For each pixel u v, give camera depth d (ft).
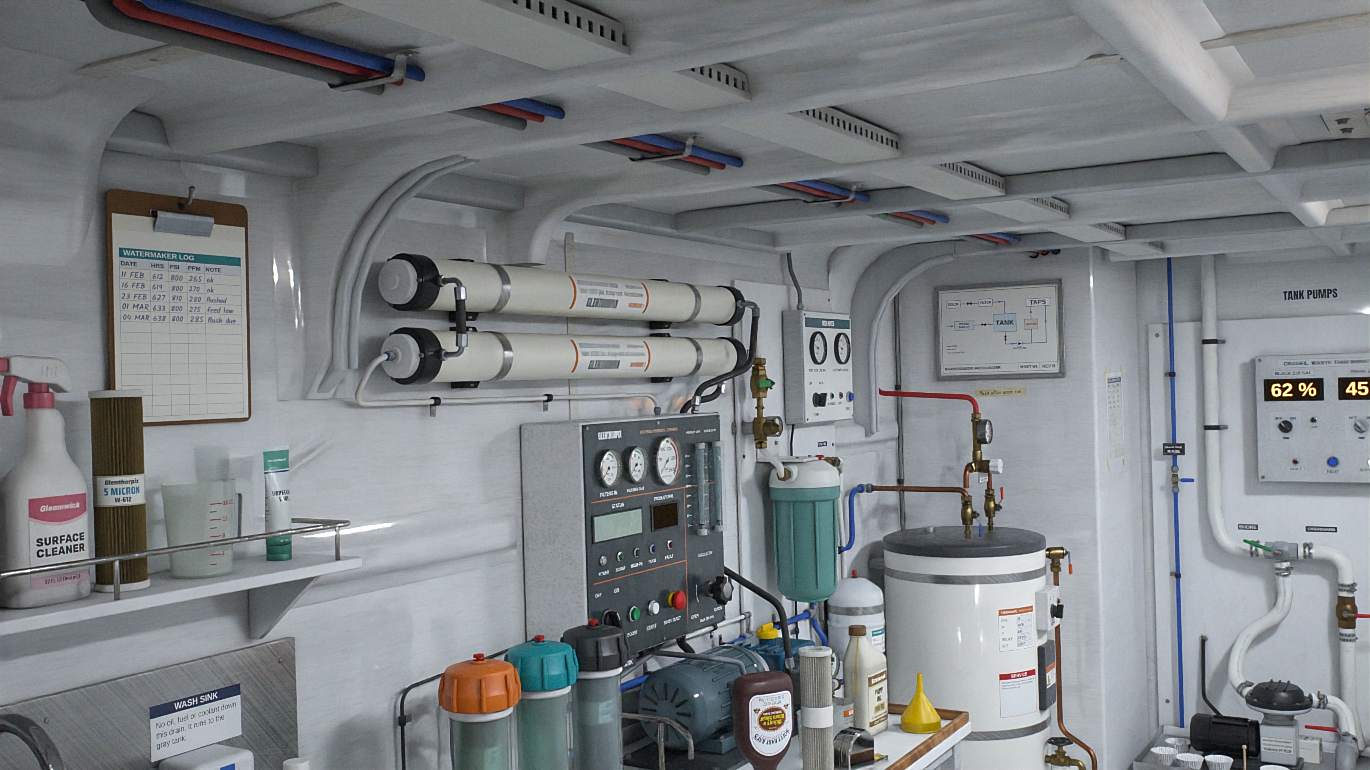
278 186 6.373
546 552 7.887
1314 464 12.998
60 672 5.334
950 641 11.561
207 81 5.061
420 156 6.054
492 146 5.843
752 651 9.286
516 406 7.971
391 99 4.947
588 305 8.031
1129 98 5.841
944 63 4.720
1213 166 7.427
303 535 6.462
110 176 5.587
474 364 7.065
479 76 4.713
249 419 6.201
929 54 4.736
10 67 4.672
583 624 7.753
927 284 13.326
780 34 4.099
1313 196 8.598
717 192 8.438
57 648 5.325
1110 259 12.738
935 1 3.827
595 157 7.006
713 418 9.100
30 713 5.170
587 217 8.374
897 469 13.395
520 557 7.970
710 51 4.243
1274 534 13.472
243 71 4.921
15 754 5.113
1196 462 13.857
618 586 8.021
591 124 5.543
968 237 10.931
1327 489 13.206
